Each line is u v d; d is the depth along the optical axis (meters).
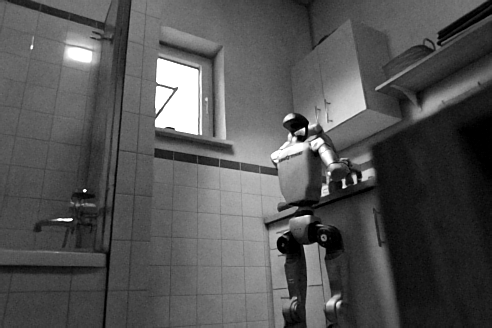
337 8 3.000
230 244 2.180
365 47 2.342
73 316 1.036
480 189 0.296
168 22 2.492
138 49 1.415
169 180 2.116
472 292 0.280
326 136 2.137
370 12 2.671
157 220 2.006
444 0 2.159
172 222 2.044
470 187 0.292
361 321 1.620
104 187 1.199
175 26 2.512
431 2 2.234
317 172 1.773
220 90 2.609
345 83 2.317
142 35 1.445
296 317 1.650
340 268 1.585
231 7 2.849
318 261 1.910
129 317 1.098
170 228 2.028
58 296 1.034
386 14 2.535
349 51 2.326
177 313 1.901
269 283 2.228
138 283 1.142
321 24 3.154
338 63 2.400
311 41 3.217
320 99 2.506
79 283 1.071
